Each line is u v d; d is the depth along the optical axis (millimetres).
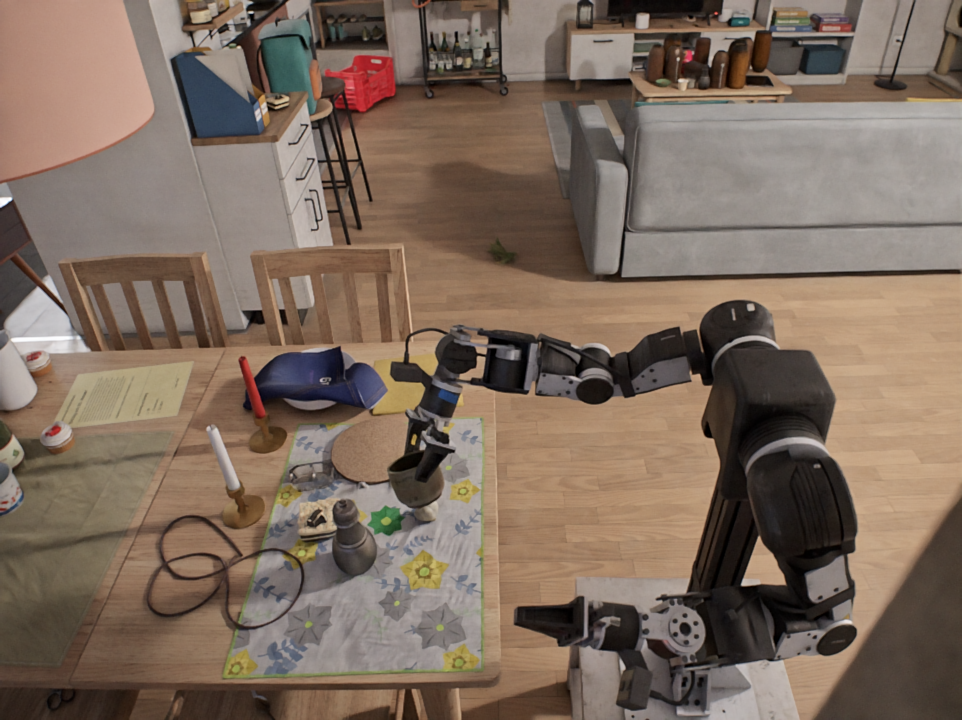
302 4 5053
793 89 5726
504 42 5913
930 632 143
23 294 3455
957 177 2954
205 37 2601
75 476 1412
